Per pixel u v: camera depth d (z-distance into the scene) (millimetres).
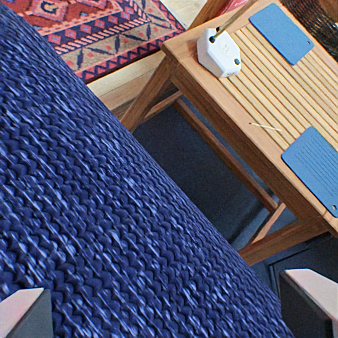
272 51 1079
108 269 366
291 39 1150
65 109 431
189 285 399
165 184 465
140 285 373
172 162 1313
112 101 1329
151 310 367
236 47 940
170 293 384
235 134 901
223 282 424
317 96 1078
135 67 1464
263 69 1014
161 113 1399
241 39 1035
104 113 475
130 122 1073
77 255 358
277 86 1007
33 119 404
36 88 425
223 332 392
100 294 352
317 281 109
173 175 1288
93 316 340
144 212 415
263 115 921
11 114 395
